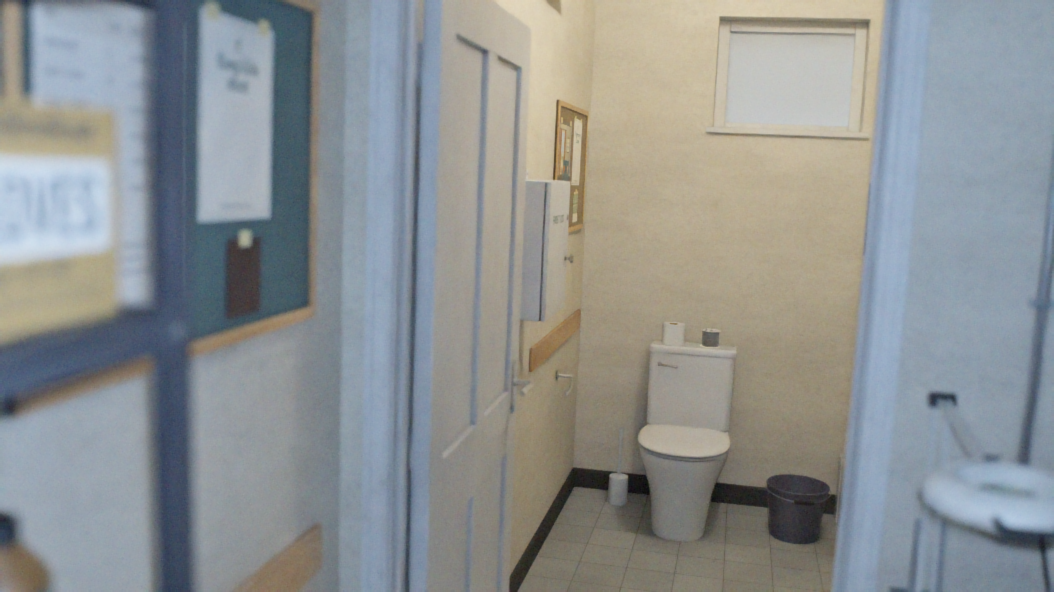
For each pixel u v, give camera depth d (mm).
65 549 1110
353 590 1947
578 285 4699
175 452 771
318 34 1646
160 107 763
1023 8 1536
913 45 1573
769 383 4669
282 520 1676
